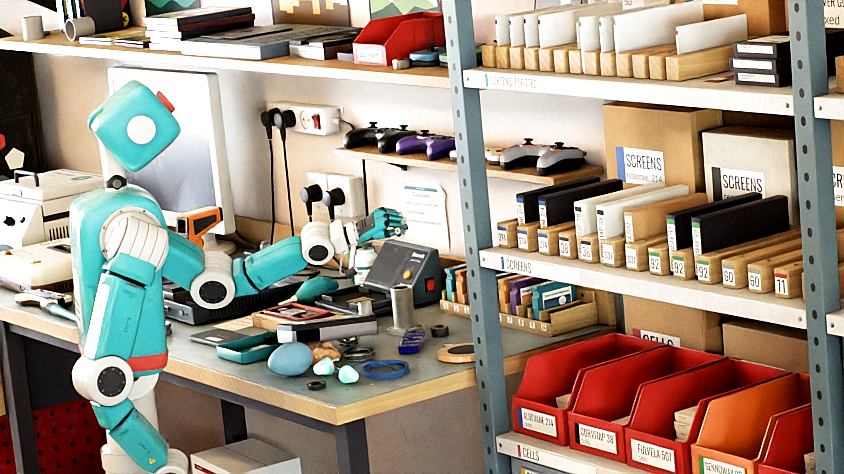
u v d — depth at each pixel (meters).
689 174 3.611
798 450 3.292
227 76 4.950
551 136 4.053
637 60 3.295
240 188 5.000
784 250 3.268
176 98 4.821
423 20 4.057
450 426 4.504
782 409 3.474
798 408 3.302
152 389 3.771
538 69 3.500
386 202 4.535
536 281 4.038
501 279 4.044
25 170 5.593
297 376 3.838
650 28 3.372
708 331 3.682
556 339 3.916
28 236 5.061
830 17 3.273
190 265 3.905
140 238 3.547
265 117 4.708
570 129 4.005
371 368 3.843
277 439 5.089
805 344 3.484
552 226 3.582
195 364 3.998
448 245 4.380
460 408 4.463
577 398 3.609
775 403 3.464
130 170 3.651
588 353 3.810
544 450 3.621
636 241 3.409
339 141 4.630
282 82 4.768
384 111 4.475
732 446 3.418
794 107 3.001
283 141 4.683
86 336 3.675
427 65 3.955
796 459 3.291
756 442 3.448
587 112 3.957
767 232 3.362
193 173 4.829
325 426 3.742
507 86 3.508
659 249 3.340
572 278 3.470
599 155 3.953
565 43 3.516
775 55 3.081
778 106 3.028
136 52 4.673
